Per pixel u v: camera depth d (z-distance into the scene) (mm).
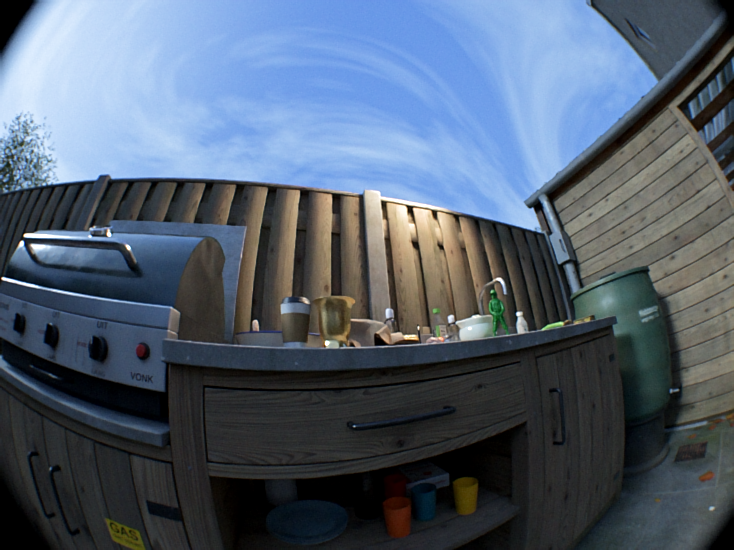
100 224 822
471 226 1666
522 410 516
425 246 1454
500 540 459
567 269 1765
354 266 1252
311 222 1264
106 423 216
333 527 445
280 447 340
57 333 232
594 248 1604
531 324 1532
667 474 396
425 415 402
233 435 321
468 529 404
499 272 1596
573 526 405
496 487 561
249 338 518
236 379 361
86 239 302
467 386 495
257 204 1197
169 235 516
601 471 522
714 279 615
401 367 468
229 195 1160
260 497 599
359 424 365
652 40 1957
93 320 292
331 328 472
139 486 205
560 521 408
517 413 508
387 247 1400
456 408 467
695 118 774
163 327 357
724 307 519
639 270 907
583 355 675
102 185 857
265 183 1252
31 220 554
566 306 1750
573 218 1804
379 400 428
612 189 1415
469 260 1546
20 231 482
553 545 363
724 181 471
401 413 430
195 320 501
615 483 522
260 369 362
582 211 1710
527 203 2189
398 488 597
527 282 1671
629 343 845
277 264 1122
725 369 423
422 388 462
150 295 374
